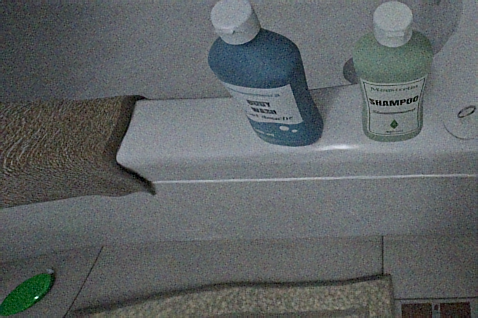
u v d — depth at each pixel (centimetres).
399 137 44.8
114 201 59.0
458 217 72.8
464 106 46.9
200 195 57.8
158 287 82.3
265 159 46.3
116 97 49.1
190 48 103.4
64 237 75.1
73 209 61.0
